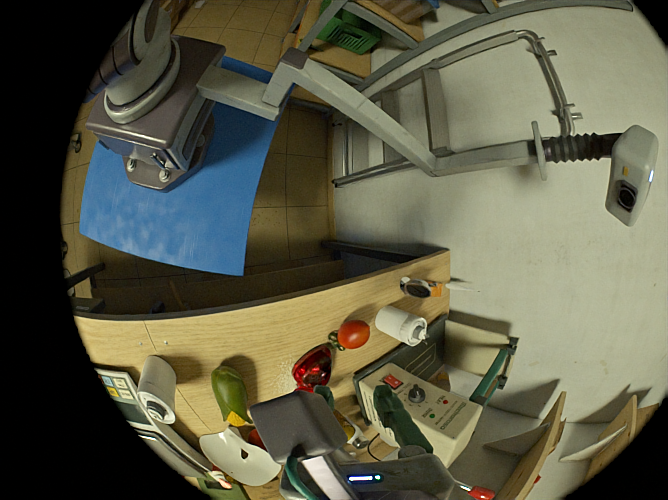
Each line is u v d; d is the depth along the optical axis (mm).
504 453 270
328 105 1174
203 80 134
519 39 398
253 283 790
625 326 232
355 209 1102
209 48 123
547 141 180
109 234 111
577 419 235
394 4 455
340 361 358
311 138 1221
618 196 105
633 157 71
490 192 579
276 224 1075
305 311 317
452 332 581
